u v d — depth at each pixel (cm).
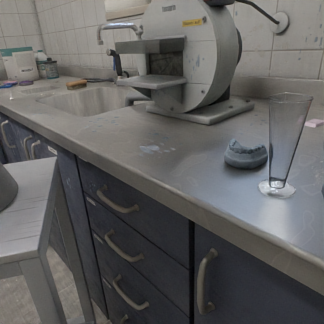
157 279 63.2
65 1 173.7
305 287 32.9
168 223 51.6
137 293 75.7
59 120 87.9
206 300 50.3
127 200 61.6
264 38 87.2
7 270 41.7
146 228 59.1
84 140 68.2
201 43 63.4
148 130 71.4
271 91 89.4
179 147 59.1
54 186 64.4
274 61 87.2
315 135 59.1
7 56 183.2
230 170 47.6
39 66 199.5
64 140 73.9
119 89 132.3
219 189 42.3
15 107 112.4
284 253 31.0
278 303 37.0
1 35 201.8
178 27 66.9
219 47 61.3
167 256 56.1
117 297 90.8
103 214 75.7
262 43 88.2
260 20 86.3
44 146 98.0
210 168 48.9
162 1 68.1
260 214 35.8
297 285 33.7
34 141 106.2
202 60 64.7
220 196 40.5
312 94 80.3
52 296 45.6
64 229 80.4
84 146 64.5
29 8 208.3
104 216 75.7
